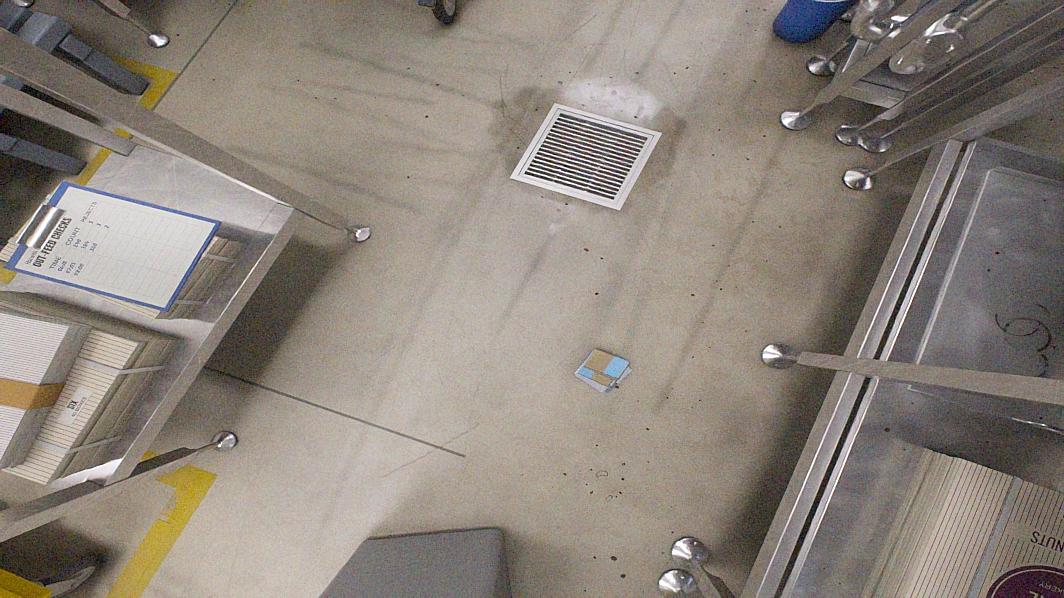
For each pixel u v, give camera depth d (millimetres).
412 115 932
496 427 814
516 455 804
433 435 813
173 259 558
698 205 886
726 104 926
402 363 837
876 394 593
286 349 845
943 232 633
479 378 830
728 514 781
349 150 919
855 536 562
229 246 595
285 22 978
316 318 855
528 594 762
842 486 573
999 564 508
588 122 932
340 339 847
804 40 939
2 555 785
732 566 766
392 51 960
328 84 948
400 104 937
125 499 800
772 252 867
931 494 540
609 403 819
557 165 908
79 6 993
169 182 644
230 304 613
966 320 605
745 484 790
